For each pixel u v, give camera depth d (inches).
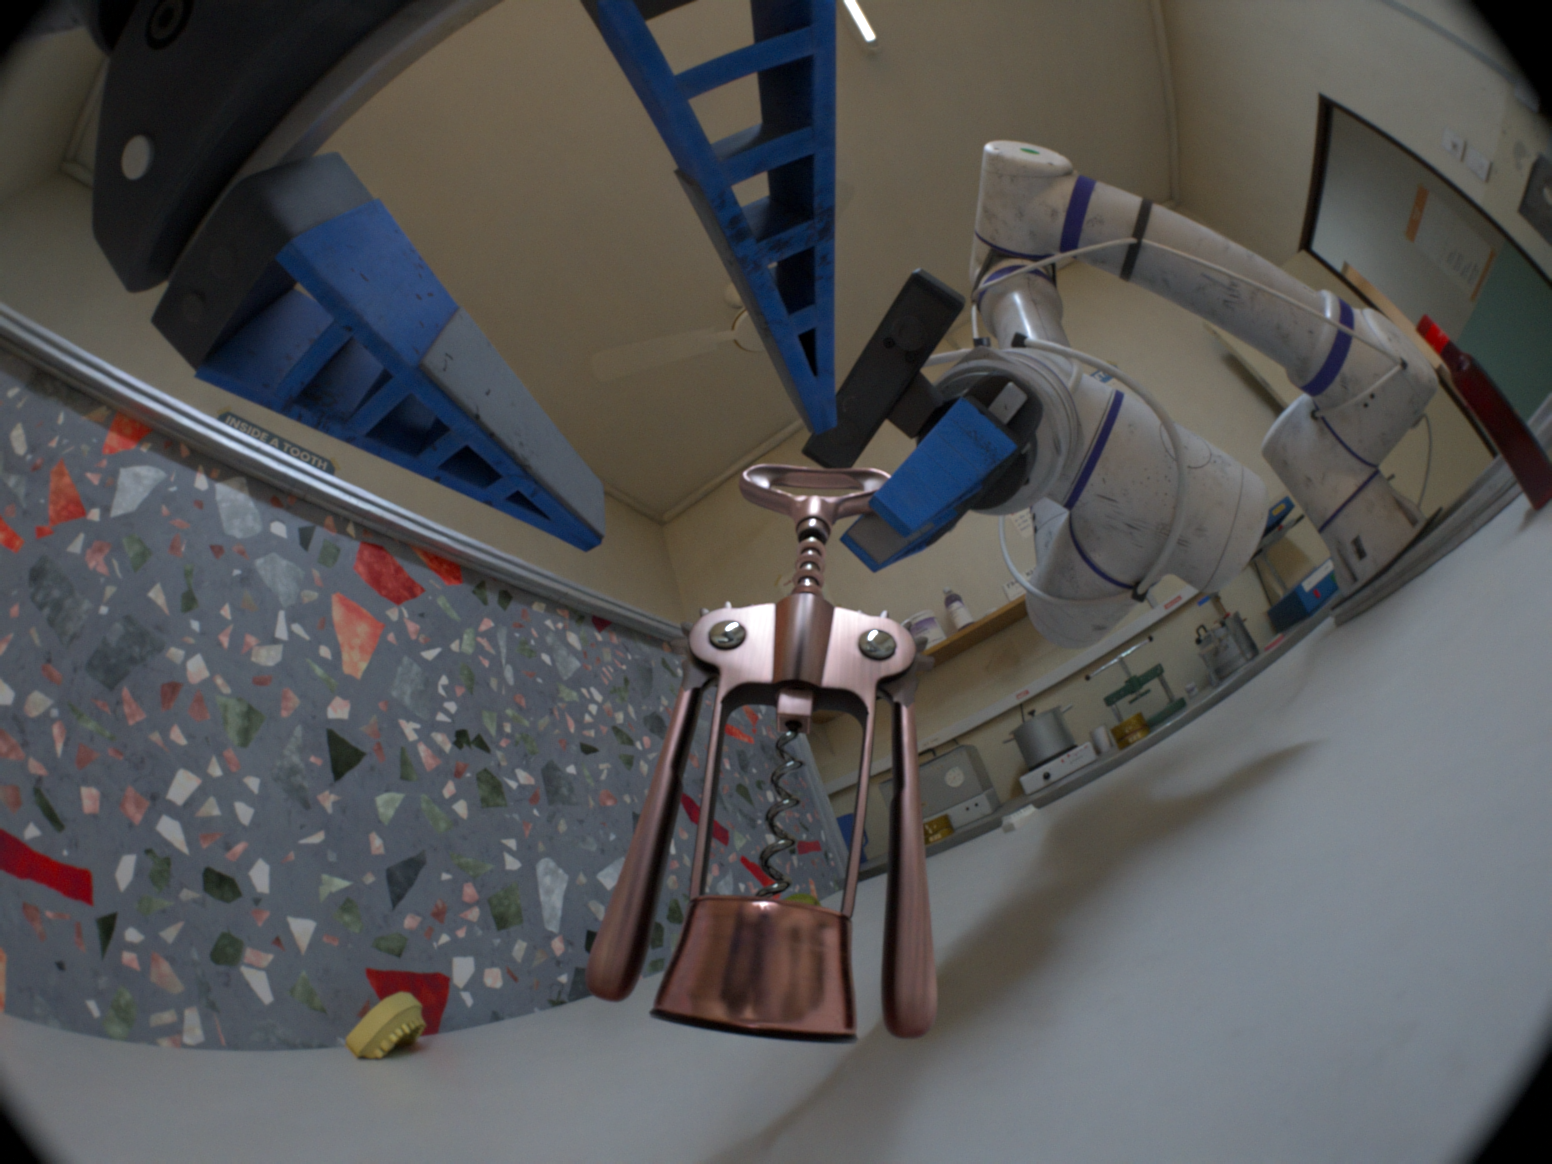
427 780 18.54
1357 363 12.68
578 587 33.19
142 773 7.95
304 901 11.20
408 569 23.08
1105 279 77.03
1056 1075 3.58
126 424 10.20
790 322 2.72
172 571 11.51
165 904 6.62
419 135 39.25
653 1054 9.06
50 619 5.97
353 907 12.68
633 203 58.42
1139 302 72.24
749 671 5.01
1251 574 53.33
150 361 26.15
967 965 9.28
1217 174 53.33
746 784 39.73
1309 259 44.22
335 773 14.99
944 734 71.13
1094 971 5.80
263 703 13.51
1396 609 10.95
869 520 7.51
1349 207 46.78
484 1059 9.23
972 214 71.53
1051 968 6.87
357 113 32.73
